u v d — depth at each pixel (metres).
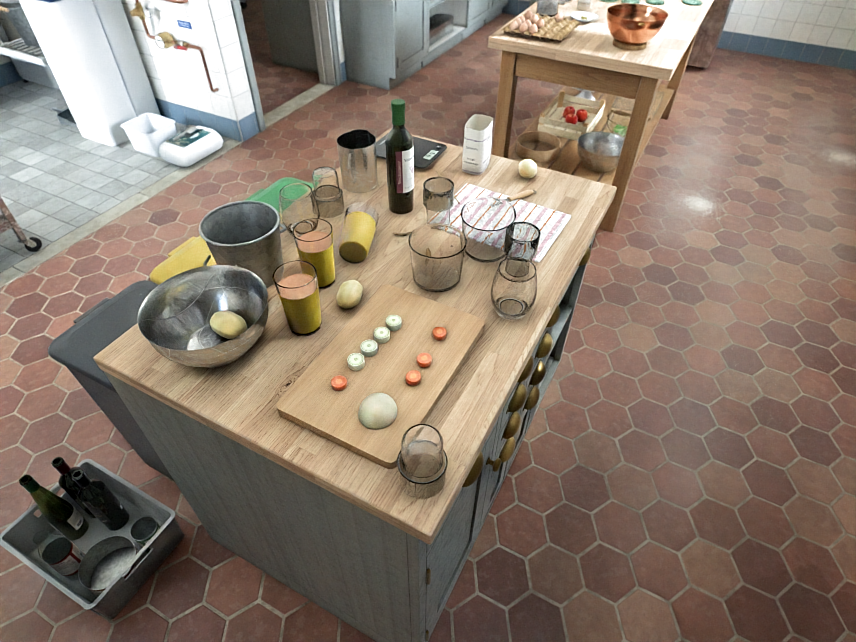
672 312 2.533
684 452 2.001
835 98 4.301
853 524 1.811
